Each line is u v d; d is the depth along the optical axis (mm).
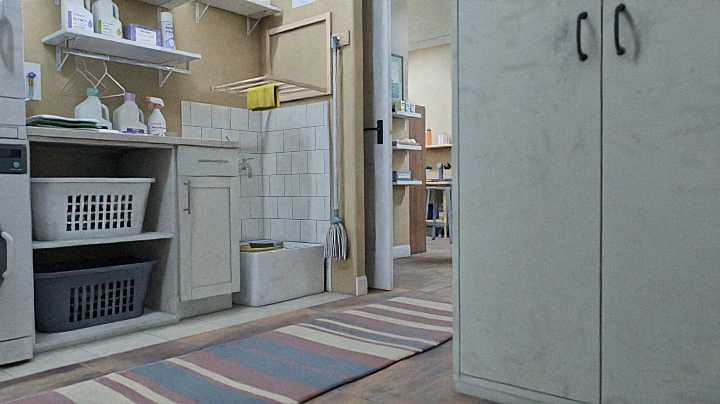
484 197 1664
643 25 1370
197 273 2782
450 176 7540
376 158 3502
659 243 1362
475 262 1690
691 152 1312
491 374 1667
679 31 1320
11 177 2047
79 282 2419
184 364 2032
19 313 2073
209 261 2836
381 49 3451
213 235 2852
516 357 1614
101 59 2998
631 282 1407
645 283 1386
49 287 2339
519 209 1594
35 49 2746
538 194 1556
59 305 2372
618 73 1411
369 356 2105
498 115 1626
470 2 1674
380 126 3468
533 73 1554
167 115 3304
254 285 3047
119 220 2575
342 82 3367
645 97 1372
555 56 1513
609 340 1445
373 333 2449
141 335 2480
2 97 2026
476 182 1680
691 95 1309
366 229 3574
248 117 3760
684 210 1325
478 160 1673
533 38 1551
